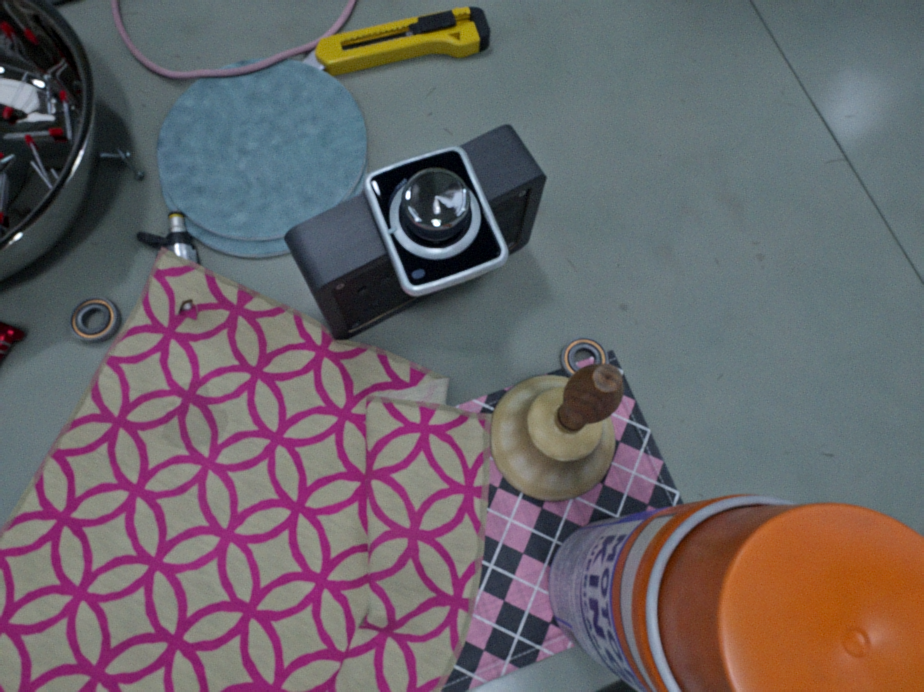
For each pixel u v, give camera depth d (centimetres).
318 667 39.4
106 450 42.8
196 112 48.9
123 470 42.5
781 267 47.4
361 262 36.3
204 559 41.0
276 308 45.7
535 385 43.1
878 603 17.4
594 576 28.9
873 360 45.5
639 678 23.8
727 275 47.2
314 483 42.1
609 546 28.8
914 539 17.9
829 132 50.7
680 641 19.6
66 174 40.8
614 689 39.4
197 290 44.7
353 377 44.5
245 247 46.6
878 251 47.9
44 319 45.5
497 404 43.6
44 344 44.9
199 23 52.7
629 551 25.2
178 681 39.1
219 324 45.2
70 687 38.9
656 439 43.7
